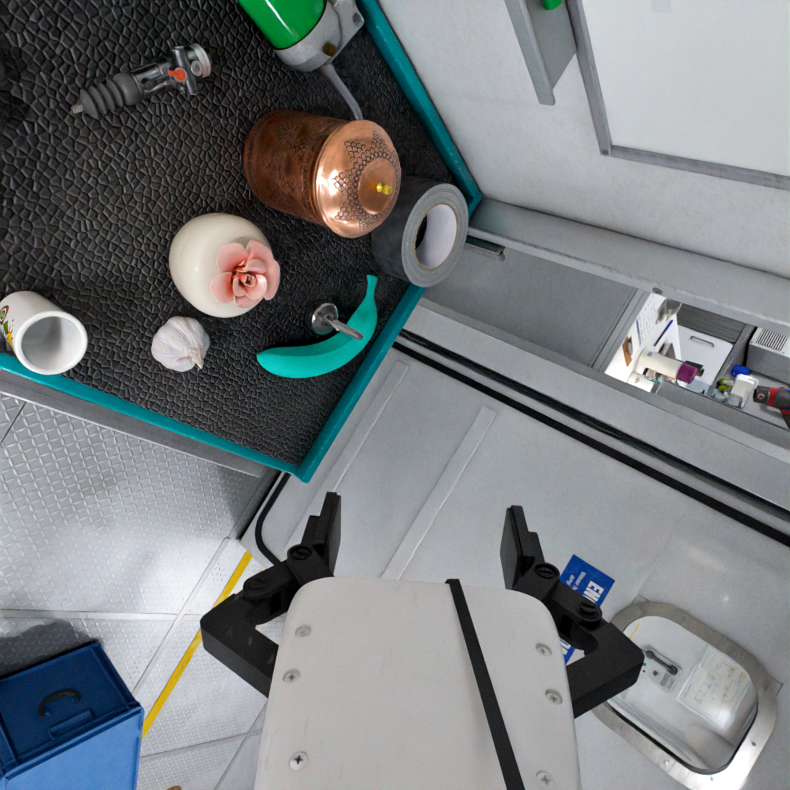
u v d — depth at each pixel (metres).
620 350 1.932
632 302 1.867
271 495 2.172
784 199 0.473
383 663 0.178
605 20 0.402
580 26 0.413
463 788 0.144
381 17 0.536
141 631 2.017
